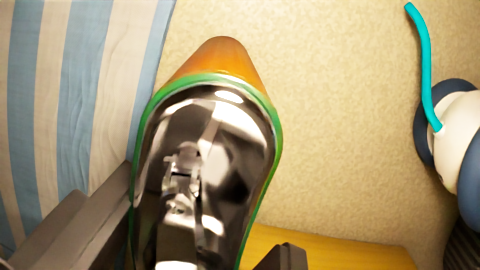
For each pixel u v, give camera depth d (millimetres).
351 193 171
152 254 55
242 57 74
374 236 188
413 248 200
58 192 159
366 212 178
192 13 127
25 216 169
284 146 156
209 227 52
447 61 138
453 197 181
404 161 164
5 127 140
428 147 141
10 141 144
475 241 158
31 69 128
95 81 134
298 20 130
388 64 139
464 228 177
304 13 128
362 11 128
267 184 52
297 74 140
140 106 141
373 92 145
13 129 141
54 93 135
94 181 155
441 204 182
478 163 75
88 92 136
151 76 136
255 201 50
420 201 179
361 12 128
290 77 141
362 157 161
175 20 128
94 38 125
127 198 53
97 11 120
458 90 126
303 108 147
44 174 154
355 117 151
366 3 126
